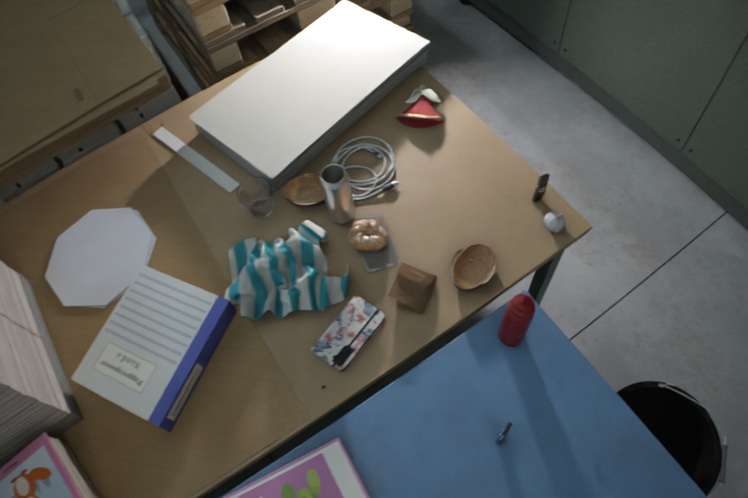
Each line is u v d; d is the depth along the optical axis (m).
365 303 1.243
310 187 1.430
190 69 2.400
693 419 1.372
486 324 1.215
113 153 1.557
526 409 1.116
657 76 1.833
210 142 1.545
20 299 1.238
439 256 1.308
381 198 1.403
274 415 1.148
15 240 1.432
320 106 1.480
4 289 1.181
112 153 1.557
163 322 1.208
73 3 1.586
